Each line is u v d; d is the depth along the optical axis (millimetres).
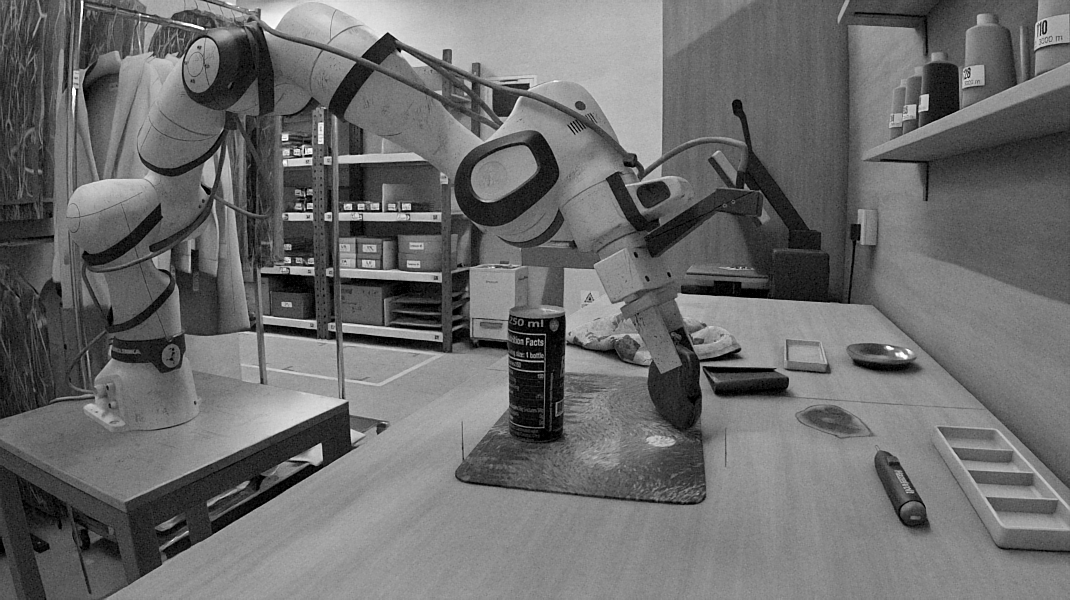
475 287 4310
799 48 1885
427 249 4240
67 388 1894
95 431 860
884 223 1344
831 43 1849
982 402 691
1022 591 310
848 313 1285
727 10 1941
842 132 1881
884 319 1216
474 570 376
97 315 1795
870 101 1500
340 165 4850
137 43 1818
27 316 1600
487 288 4282
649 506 462
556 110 632
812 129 1912
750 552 392
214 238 1590
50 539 1626
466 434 609
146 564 681
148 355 884
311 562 375
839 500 458
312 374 3654
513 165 625
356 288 4474
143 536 680
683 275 2115
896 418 636
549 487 490
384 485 492
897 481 445
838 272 1947
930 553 368
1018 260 606
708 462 542
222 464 810
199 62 675
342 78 674
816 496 467
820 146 1911
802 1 1857
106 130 1515
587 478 507
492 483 496
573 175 629
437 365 3923
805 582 353
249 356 4030
